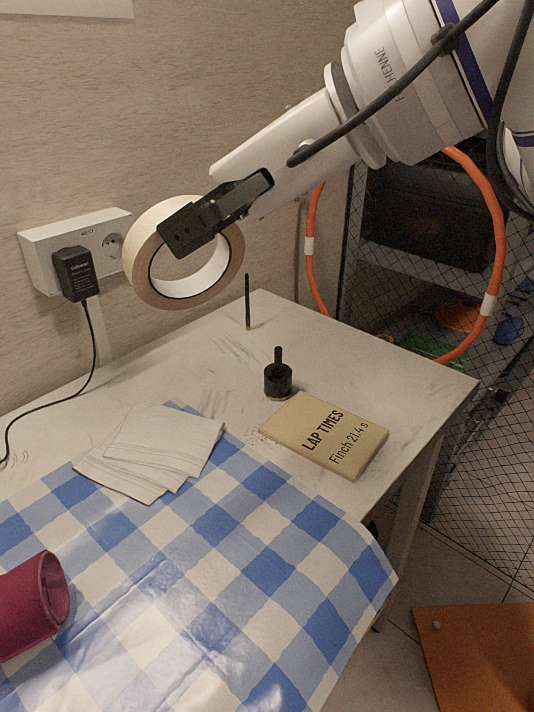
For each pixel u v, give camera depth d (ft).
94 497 1.827
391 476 1.925
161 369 2.519
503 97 0.819
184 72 2.307
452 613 3.993
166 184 2.479
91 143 2.101
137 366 2.540
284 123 0.968
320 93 0.951
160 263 2.653
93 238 2.126
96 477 1.891
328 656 1.422
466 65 0.808
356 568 1.631
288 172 1.009
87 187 2.165
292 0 2.631
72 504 1.799
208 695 1.281
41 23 1.784
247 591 1.526
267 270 3.408
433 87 0.846
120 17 1.984
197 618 1.456
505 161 1.360
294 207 3.360
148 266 1.305
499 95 0.816
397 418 2.210
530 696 3.500
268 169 1.016
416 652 3.780
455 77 0.827
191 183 2.599
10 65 1.762
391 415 2.227
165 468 1.909
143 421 2.141
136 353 2.641
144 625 1.438
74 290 2.040
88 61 1.960
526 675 3.613
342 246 4.062
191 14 2.218
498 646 3.781
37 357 2.309
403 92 0.867
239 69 2.544
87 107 2.028
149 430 2.095
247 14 2.448
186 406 2.270
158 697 1.284
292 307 3.080
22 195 1.969
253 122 2.764
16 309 2.138
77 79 1.955
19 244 2.037
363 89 0.889
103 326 2.482
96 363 2.589
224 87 2.516
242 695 1.282
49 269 2.028
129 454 1.975
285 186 1.028
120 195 2.305
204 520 1.744
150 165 2.365
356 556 1.654
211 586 1.540
